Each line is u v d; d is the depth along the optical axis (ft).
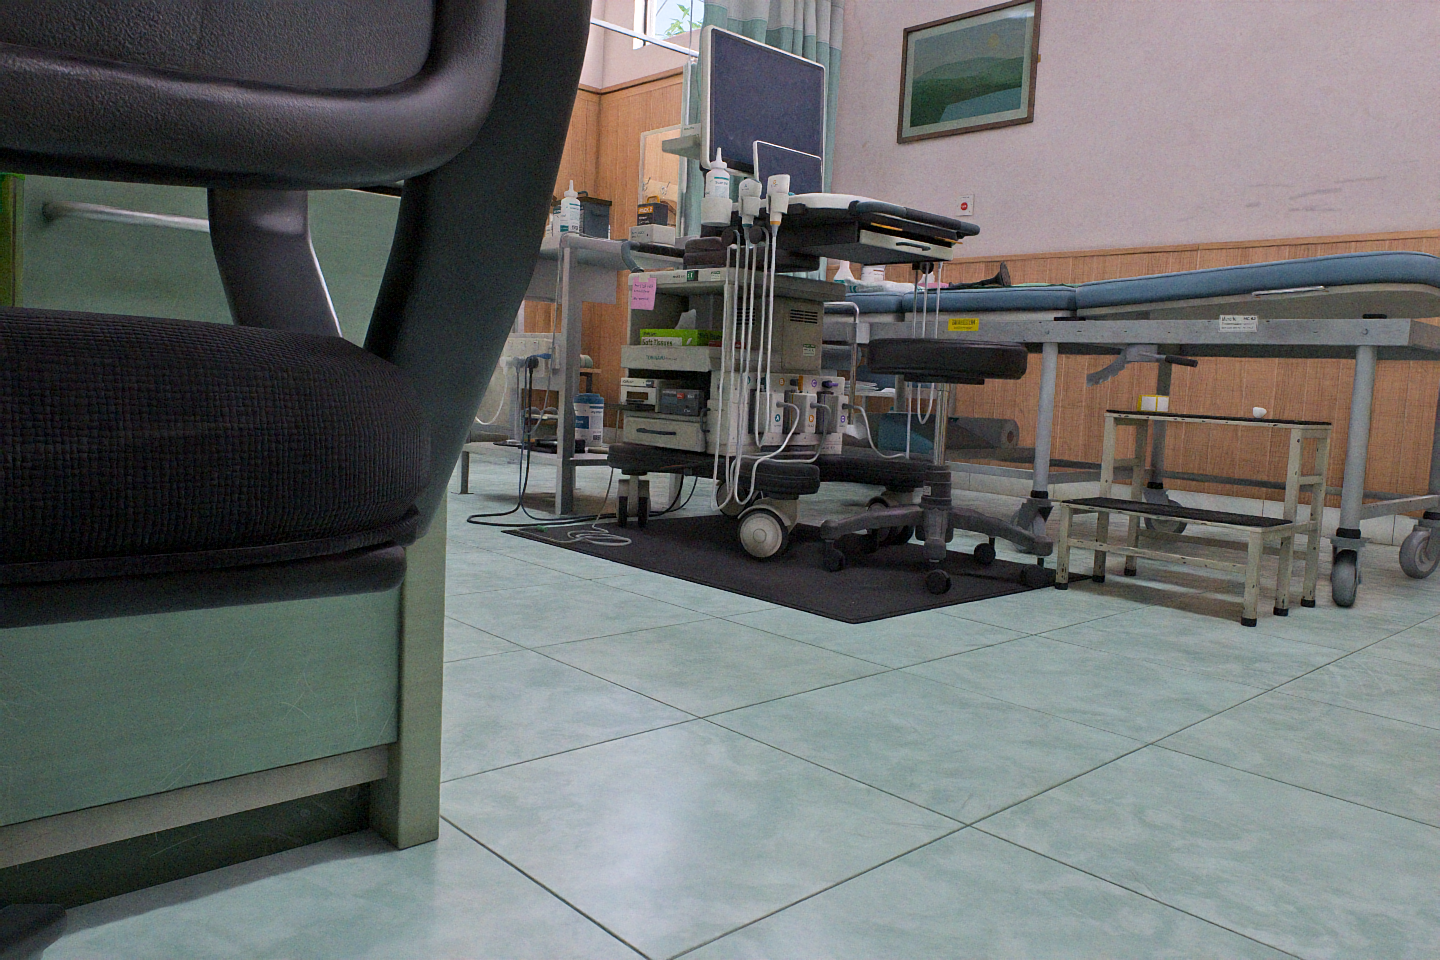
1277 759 4.205
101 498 0.746
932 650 5.688
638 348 9.301
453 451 1.496
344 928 2.620
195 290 2.550
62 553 0.748
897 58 15.625
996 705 4.746
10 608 0.784
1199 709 4.840
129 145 0.775
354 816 3.150
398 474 0.961
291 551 0.854
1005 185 14.357
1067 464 11.186
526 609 6.190
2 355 0.718
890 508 7.915
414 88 0.988
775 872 3.029
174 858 2.810
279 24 0.891
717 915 2.771
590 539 8.790
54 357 0.738
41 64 0.728
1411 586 8.533
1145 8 12.883
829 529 7.800
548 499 11.506
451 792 3.485
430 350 1.314
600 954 2.558
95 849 2.676
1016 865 3.149
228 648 2.684
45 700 2.416
